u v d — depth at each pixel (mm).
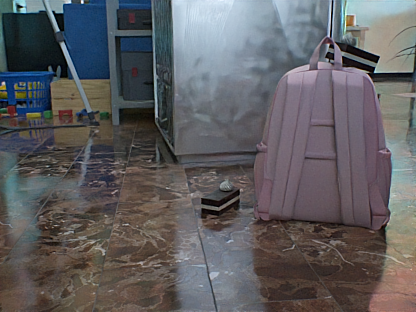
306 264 935
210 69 1659
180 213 1224
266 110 1733
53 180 1533
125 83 2662
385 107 3277
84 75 3438
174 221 1168
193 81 1657
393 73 6197
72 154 1902
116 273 902
